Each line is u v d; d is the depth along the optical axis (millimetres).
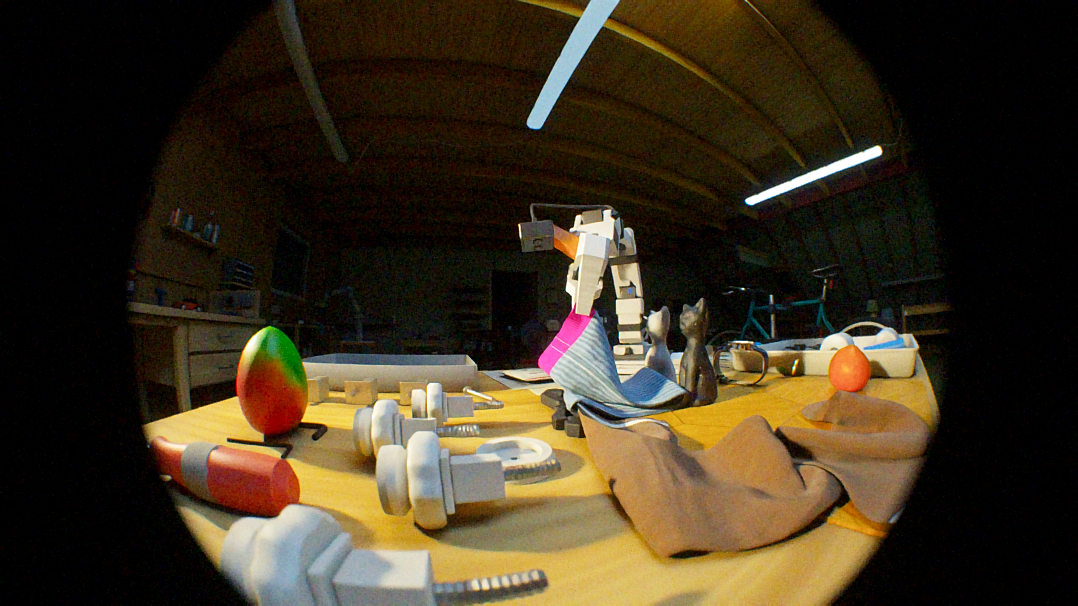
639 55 1232
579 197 3378
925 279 1705
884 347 211
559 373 276
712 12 768
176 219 672
